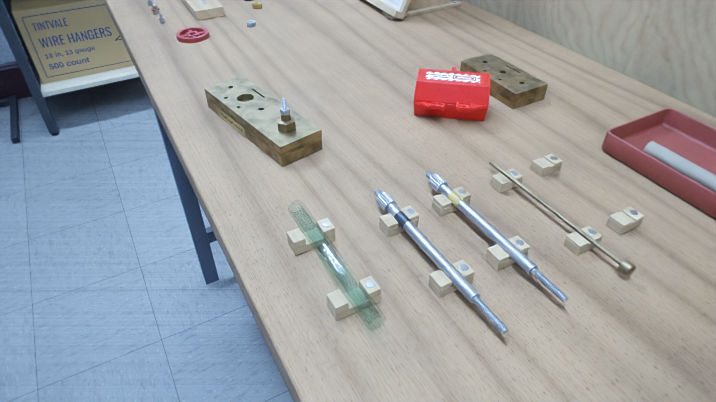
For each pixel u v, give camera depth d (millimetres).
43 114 2099
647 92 674
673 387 347
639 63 724
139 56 770
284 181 528
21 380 1286
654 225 473
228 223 478
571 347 372
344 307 386
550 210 472
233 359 1330
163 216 1768
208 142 586
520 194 510
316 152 569
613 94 670
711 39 631
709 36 632
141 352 1347
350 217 484
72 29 2051
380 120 622
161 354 1342
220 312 1448
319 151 570
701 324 387
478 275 427
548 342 375
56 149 2094
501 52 775
